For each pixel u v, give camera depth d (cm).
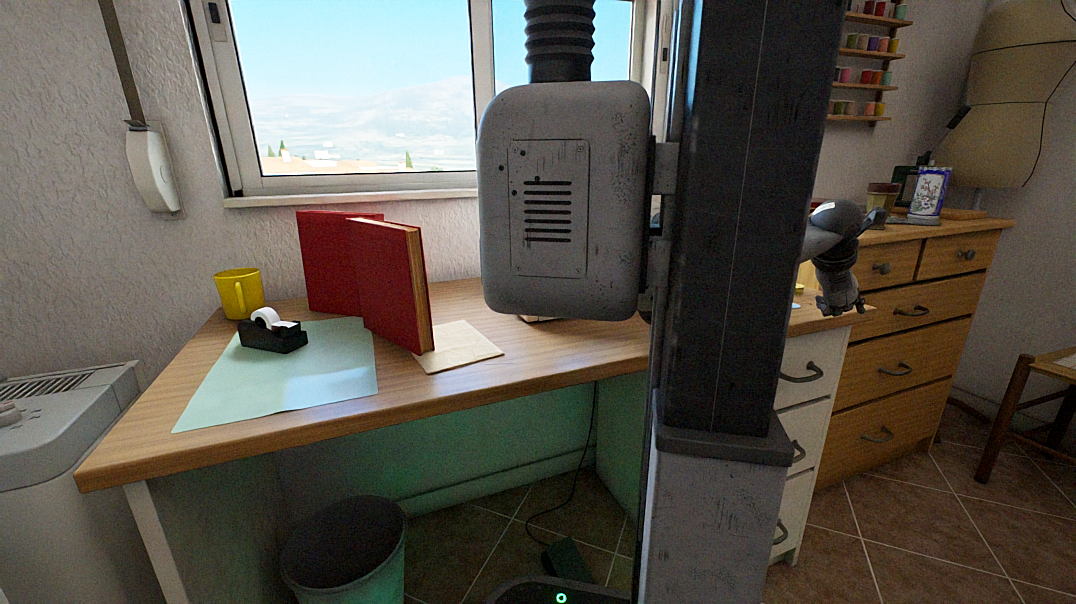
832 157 157.4
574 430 149.1
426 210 109.8
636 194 36.2
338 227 84.8
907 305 125.9
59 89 79.5
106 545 65.8
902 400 140.6
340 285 88.4
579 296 40.0
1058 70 131.8
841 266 70.9
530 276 39.9
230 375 66.1
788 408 96.8
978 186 145.3
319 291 90.6
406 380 64.4
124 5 79.5
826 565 116.9
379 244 70.5
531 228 38.2
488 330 82.0
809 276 111.1
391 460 126.3
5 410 61.5
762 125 29.4
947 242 124.2
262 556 89.4
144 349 95.9
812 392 96.7
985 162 141.6
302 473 117.5
